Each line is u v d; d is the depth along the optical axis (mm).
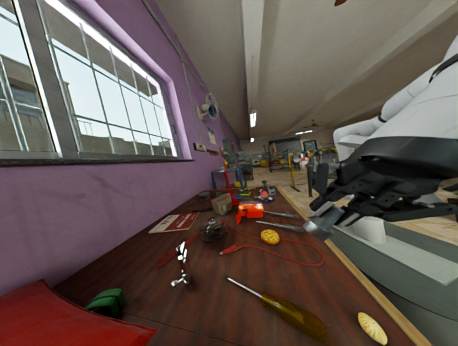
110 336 138
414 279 316
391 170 112
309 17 1320
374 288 197
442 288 290
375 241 440
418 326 276
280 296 203
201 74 1940
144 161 577
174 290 236
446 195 1087
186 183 921
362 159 121
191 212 634
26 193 277
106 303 198
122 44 713
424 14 1386
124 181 489
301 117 4767
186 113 1177
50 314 162
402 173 109
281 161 4312
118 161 464
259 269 257
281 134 7814
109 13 584
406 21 1506
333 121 6449
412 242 430
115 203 443
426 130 89
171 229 470
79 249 336
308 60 1937
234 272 258
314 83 2614
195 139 1254
